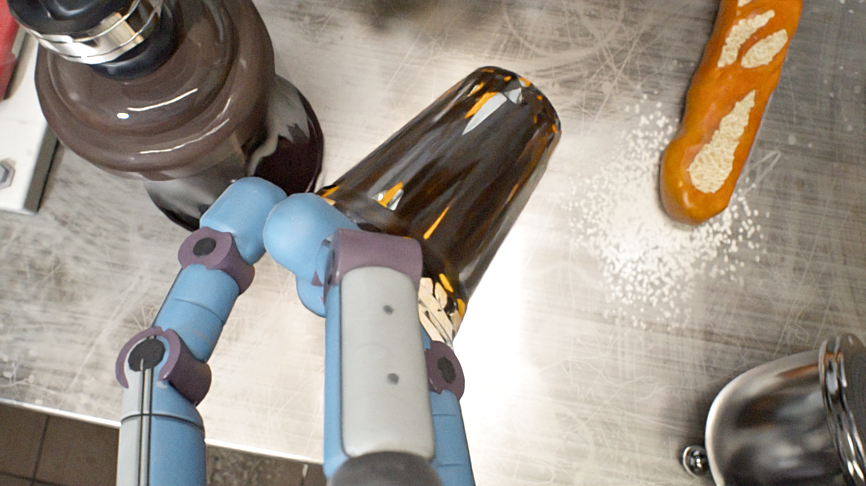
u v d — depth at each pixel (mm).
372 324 116
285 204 163
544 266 321
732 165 305
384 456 98
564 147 333
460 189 254
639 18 347
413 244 135
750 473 247
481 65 343
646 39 344
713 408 276
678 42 344
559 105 338
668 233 324
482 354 313
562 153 333
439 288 241
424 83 341
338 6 351
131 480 139
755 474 245
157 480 138
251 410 309
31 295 322
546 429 306
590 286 319
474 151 261
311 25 349
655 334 314
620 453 303
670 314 316
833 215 324
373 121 338
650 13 347
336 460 102
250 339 316
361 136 336
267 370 313
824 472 227
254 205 185
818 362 248
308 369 313
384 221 238
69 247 326
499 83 281
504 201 267
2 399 312
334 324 120
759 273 319
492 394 309
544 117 282
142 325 318
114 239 327
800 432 235
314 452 305
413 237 239
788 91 338
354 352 112
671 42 344
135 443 144
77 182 333
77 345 317
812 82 339
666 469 302
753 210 325
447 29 347
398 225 239
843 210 325
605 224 324
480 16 348
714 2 348
